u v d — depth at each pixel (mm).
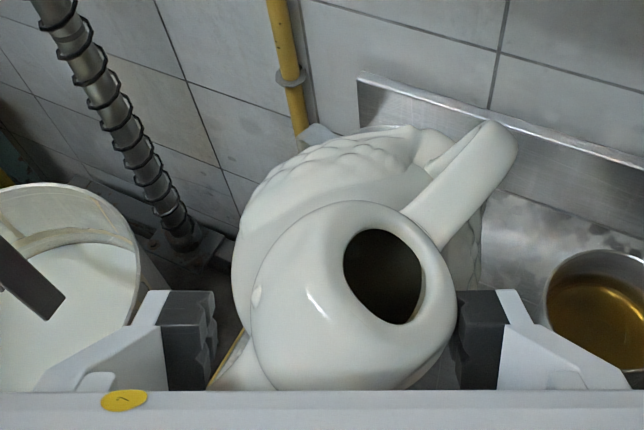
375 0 571
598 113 555
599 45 499
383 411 98
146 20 771
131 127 856
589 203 616
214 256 1120
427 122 633
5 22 953
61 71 999
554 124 590
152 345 134
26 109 1205
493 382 142
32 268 605
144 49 827
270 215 195
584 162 574
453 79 605
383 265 261
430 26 565
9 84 1144
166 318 138
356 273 261
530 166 613
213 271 1162
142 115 989
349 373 123
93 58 749
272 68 728
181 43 775
